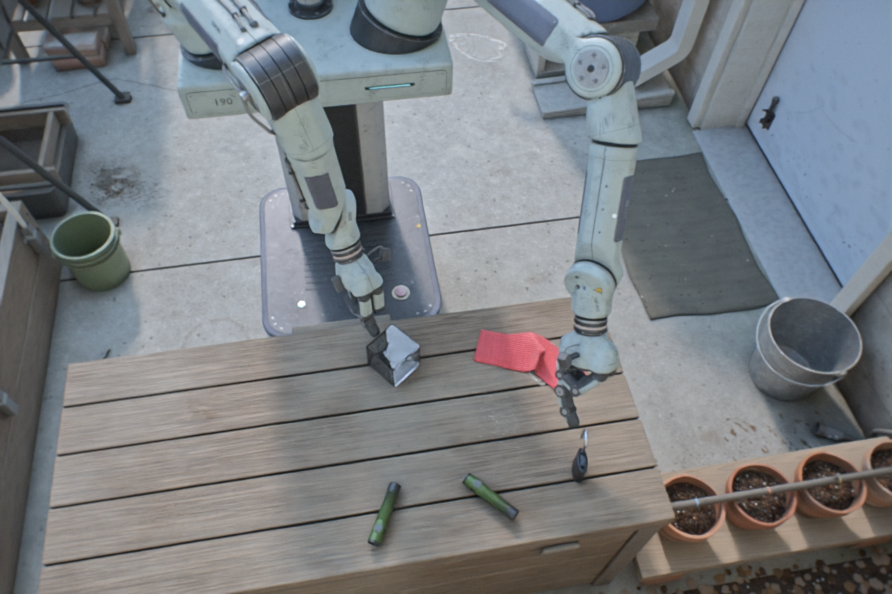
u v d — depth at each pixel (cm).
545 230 246.9
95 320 223.9
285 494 138.4
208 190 254.9
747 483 168.6
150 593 128.0
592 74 113.7
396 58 137.2
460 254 240.5
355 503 137.6
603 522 136.3
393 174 260.6
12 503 183.8
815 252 242.6
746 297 231.7
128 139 268.6
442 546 133.4
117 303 227.5
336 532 134.5
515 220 249.2
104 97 281.4
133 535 133.6
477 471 141.6
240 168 261.1
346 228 134.6
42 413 206.0
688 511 164.4
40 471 196.4
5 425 185.6
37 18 245.9
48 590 128.0
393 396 150.4
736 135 273.9
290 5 145.0
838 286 234.8
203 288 231.2
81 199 233.2
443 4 136.0
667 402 211.0
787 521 175.1
